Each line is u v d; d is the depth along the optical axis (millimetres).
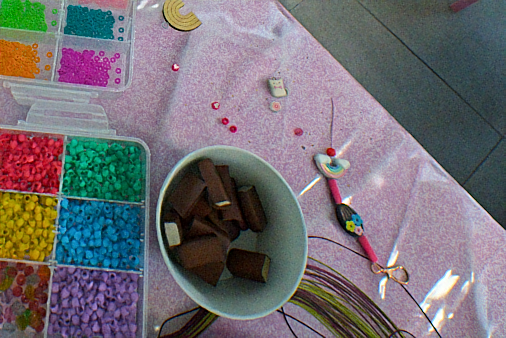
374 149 398
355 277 351
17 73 405
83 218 347
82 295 325
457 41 1297
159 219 326
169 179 330
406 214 374
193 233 334
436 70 1251
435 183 387
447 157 1142
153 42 433
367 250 355
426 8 1343
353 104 416
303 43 442
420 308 343
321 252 358
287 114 408
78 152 368
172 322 331
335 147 397
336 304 342
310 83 423
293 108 411
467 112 1200
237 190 349
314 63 432
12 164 361
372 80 1227
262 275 315
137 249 342
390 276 349
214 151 343
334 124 406
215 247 320
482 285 353
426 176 389
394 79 1232
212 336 328
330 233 364
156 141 390
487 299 349
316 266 353
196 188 340
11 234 339
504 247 367
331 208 373
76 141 371
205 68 424
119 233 341
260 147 393
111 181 357
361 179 385
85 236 338
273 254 336
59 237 341
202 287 327
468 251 364
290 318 336
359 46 1272
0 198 346
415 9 1339
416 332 337
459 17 1335
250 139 396
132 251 340
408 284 351
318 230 365
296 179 382
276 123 404
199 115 403
